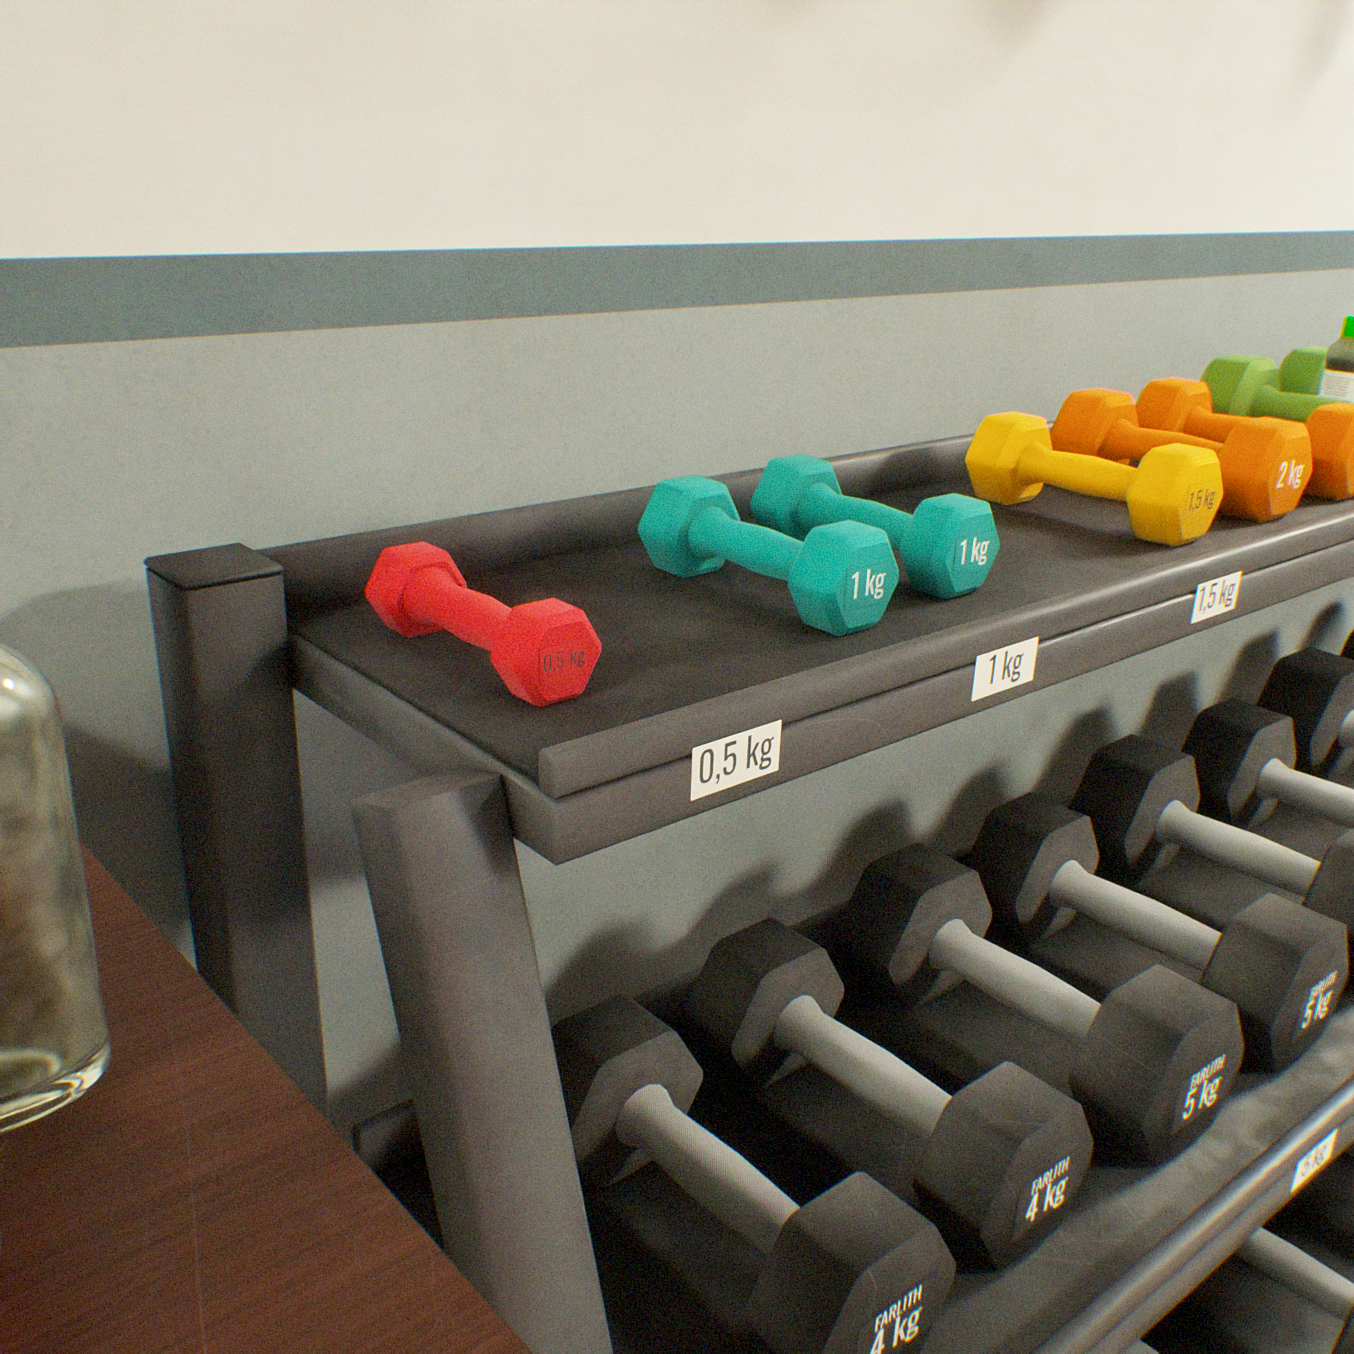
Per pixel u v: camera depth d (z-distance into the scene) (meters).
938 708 0.649
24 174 0.607
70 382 0.647
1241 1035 0.801
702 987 0.829
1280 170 1.299
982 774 1.292
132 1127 0.355
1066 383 1.180
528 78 0.753
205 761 0.649
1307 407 1.115
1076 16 1.036
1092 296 1.164
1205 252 1.258
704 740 0.548
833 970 0.846
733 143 0.861
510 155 0.761
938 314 1.041
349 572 0.708
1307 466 0.927
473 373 0.789
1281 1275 1.087
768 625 0.689
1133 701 1.443
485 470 0.816
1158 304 1.234
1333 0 1.265
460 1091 0.515
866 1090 0.769
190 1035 0.392
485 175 0.755
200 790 0.659
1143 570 0.755
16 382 0.631
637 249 0.838
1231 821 1.162
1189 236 1.232
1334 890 0.946
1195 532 0.858
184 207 0.656
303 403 0.727
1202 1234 0.721
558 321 0.816
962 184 1.012
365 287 0.729
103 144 0.624
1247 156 1.254
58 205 0.620
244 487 0.720
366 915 0.864
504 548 0.768
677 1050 0.752
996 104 1.009
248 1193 0.334
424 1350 0.293
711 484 0.751
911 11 0.924
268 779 0.672
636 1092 0.737
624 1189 0.754
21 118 0.599
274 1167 0.343
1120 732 1.446
